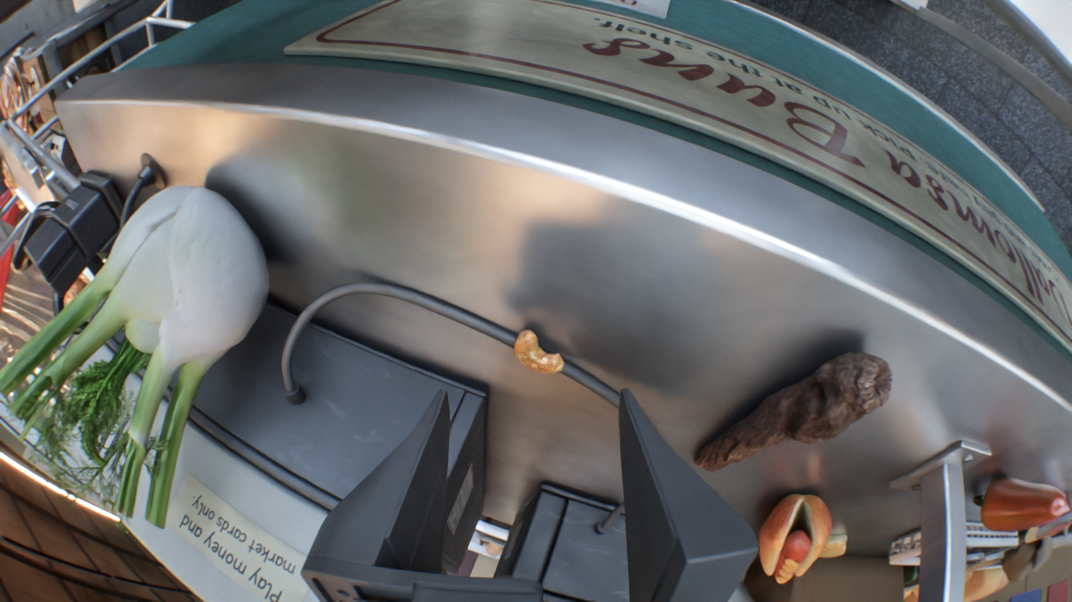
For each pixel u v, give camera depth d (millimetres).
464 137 136
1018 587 665
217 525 184
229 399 221
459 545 380
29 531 1154
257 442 208
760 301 141
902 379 140
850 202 188
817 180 191
